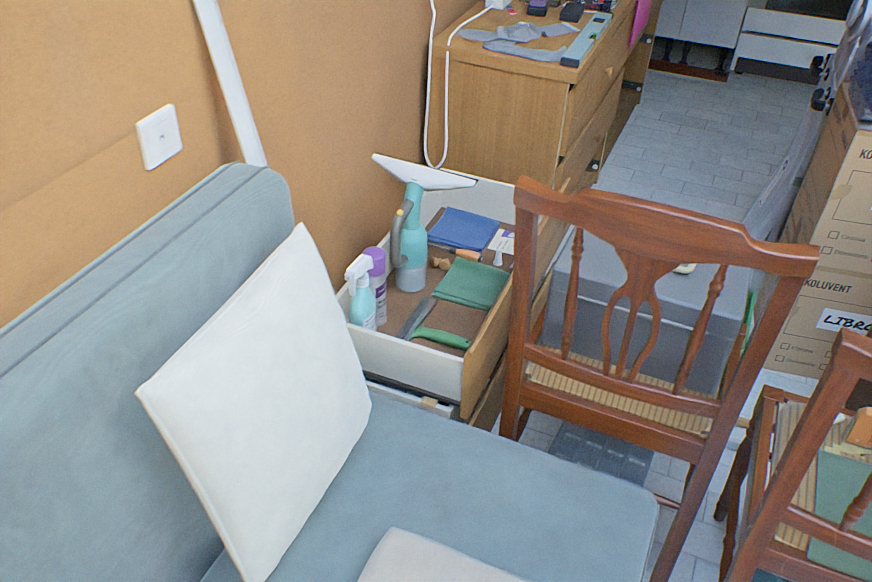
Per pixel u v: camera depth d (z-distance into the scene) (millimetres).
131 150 1218
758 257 1126
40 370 922
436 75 2172
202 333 1078
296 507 1200
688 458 1495
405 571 1184
